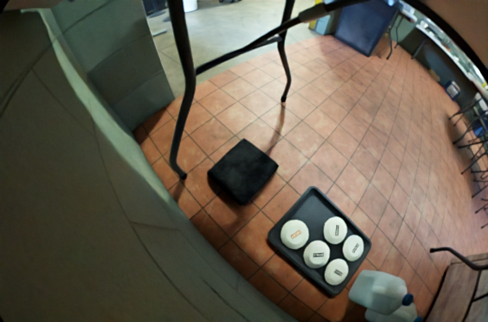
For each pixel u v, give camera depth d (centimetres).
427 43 146.9
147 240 19.1
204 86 84.8
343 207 61.0
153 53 51.4
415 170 70.9
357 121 81.1
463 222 54.6
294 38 120.3
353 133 77.1
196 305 15.2
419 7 11.9
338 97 87.9
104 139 27.5
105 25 26.8
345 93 90.6
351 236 54.5
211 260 38.2
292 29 131.4
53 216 5.9
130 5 27.8
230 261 51.4
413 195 64.1
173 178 62.5
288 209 60.1
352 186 64.9
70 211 8.3
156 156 66.0
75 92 20.1
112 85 46.6
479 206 59.5
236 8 162.8
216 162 66.3
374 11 78.9
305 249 52.7
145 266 13.9
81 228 8.6
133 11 30.7
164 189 56.5
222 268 39.7
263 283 48.6
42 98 8.0
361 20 96.7
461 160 82.1
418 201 62.6
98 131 26.0
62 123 12.3
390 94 99.5
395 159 72.7
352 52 123.2
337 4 13.8
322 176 66.2
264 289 47.6
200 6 174.1
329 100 85.8
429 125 92.4
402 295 26.3
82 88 25.4
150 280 12.6
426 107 104.9
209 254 41.5
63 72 15.4
